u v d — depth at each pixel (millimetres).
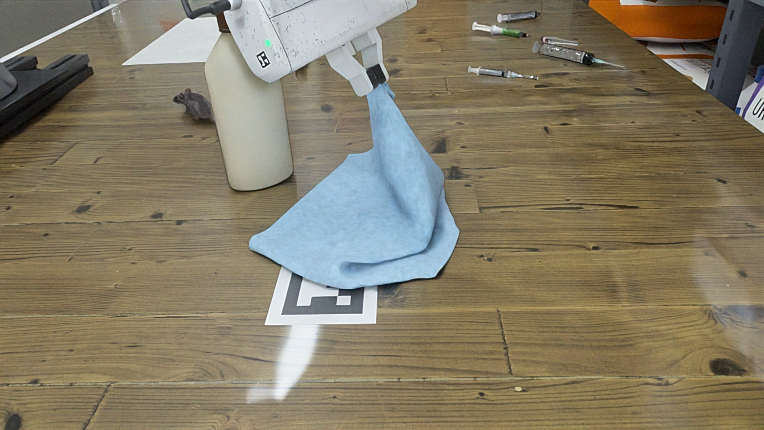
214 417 373
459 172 652
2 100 809
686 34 1441
